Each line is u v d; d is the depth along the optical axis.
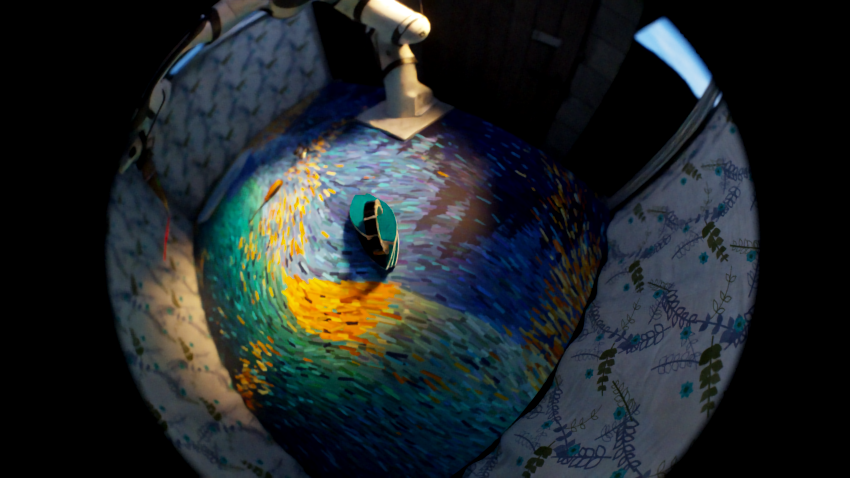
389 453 0.246
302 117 0.670
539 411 0.262
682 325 0.080
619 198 0.405
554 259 0.408
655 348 0.112
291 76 0.598
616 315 0.248
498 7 0.361
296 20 0.294
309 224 0.445
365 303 0.377
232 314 0.345
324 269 0.402
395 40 0.290
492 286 0.389
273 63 0.438
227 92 0.329
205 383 0.153
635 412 0.074
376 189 0.478
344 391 0.305
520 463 0.154
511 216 0.448
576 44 0.328
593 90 0.481
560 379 0.283
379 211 0.361
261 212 0.467
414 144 0.540
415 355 0.341
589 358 0.242
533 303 0.373
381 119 0.580
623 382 0.131
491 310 0.371
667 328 0.110
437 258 0.412
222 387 0.210
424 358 0.338
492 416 0.285
